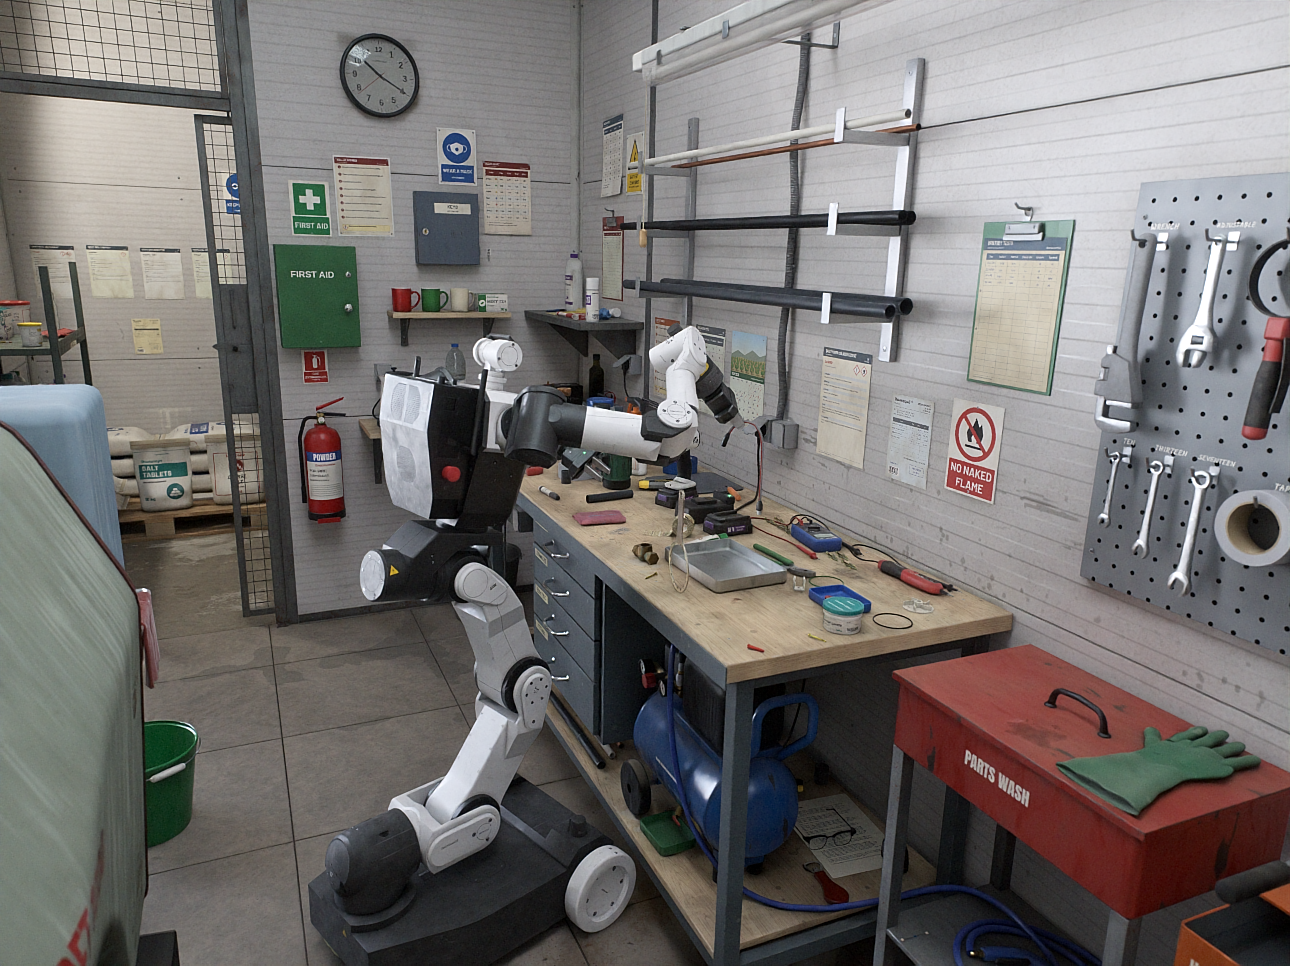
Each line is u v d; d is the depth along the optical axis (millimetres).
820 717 2659
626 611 2405
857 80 2278
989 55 1892
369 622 4054
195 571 4635
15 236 5182
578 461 2457
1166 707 1645
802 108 2473
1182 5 1520
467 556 2037
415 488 1938
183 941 2206
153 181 5382
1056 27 1741
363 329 3849
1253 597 1468
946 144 2019
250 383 3796
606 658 2414
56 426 1496
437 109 3764
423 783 2855
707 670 1737
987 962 1775
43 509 1294
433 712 3286
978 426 1994
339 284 3647
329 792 2800
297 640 3858
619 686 2452
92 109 5187
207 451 5230
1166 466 1574
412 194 3802
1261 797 1373
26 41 5005
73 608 1195
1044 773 1427
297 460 3867
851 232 2093
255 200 3573
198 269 5577
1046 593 1866
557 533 2516
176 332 5612
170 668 3588
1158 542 1609
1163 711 1618
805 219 2188
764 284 2743
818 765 2545
